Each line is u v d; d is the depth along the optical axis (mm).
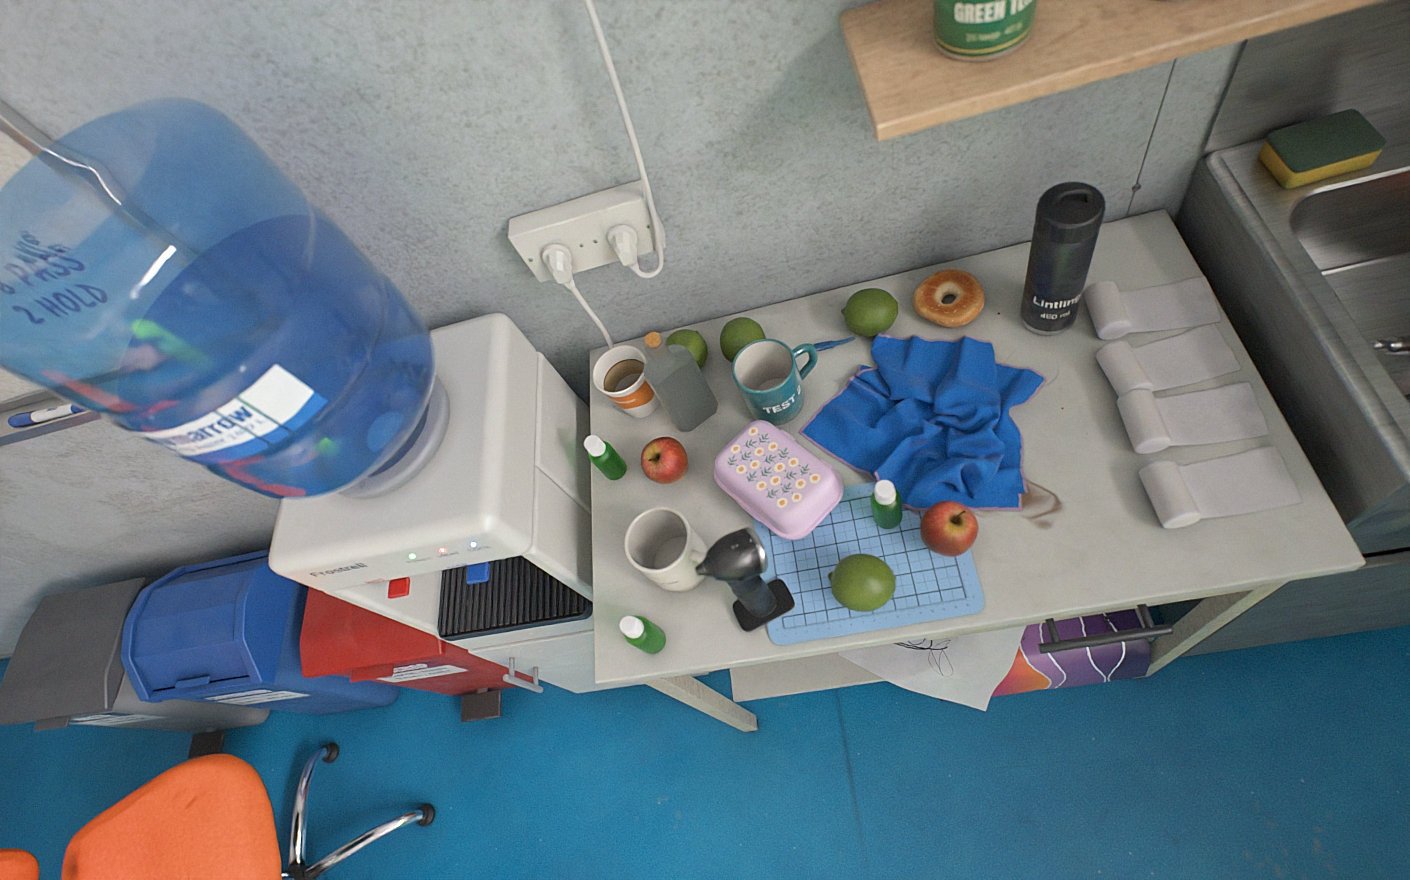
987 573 799
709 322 1068
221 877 1221
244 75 690
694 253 958
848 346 983
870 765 1423
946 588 801
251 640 1364
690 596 882
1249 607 917
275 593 1443
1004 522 819
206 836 1257
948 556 796
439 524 801
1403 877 1138
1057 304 851
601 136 788
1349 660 1286
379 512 831
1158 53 566
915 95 609
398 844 1607
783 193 882
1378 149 783
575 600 1068
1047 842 1287
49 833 1874
